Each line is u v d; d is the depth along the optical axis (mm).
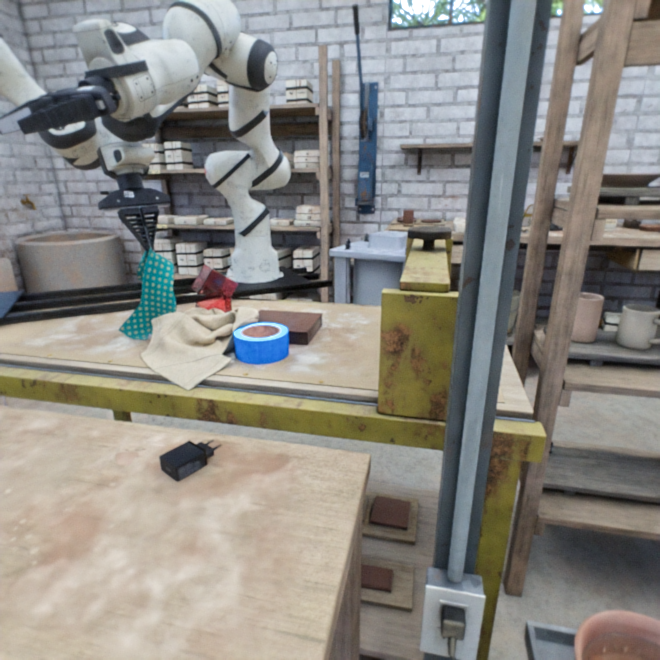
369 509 1301
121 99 657
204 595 434
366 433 710
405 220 2667
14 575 457
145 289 970
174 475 593
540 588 1313
